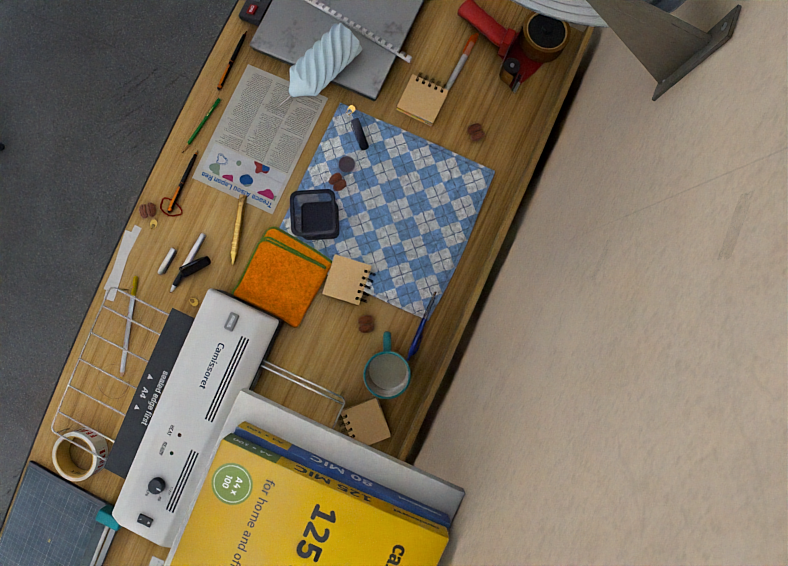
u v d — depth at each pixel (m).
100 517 1.037
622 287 0.420
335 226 1.007
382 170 1.113
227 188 1.115
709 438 0.235
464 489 0.612
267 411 0.599
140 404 1.043
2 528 1.080
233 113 1.122
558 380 0.472
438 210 1.109
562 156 0.948
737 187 0.304
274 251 1.098
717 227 0.309
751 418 0.213
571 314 0.518
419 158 1.114
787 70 0.294
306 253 1.101
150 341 1.100
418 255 1.105
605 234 0.520
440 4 1.135
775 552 0.169
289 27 1.086
